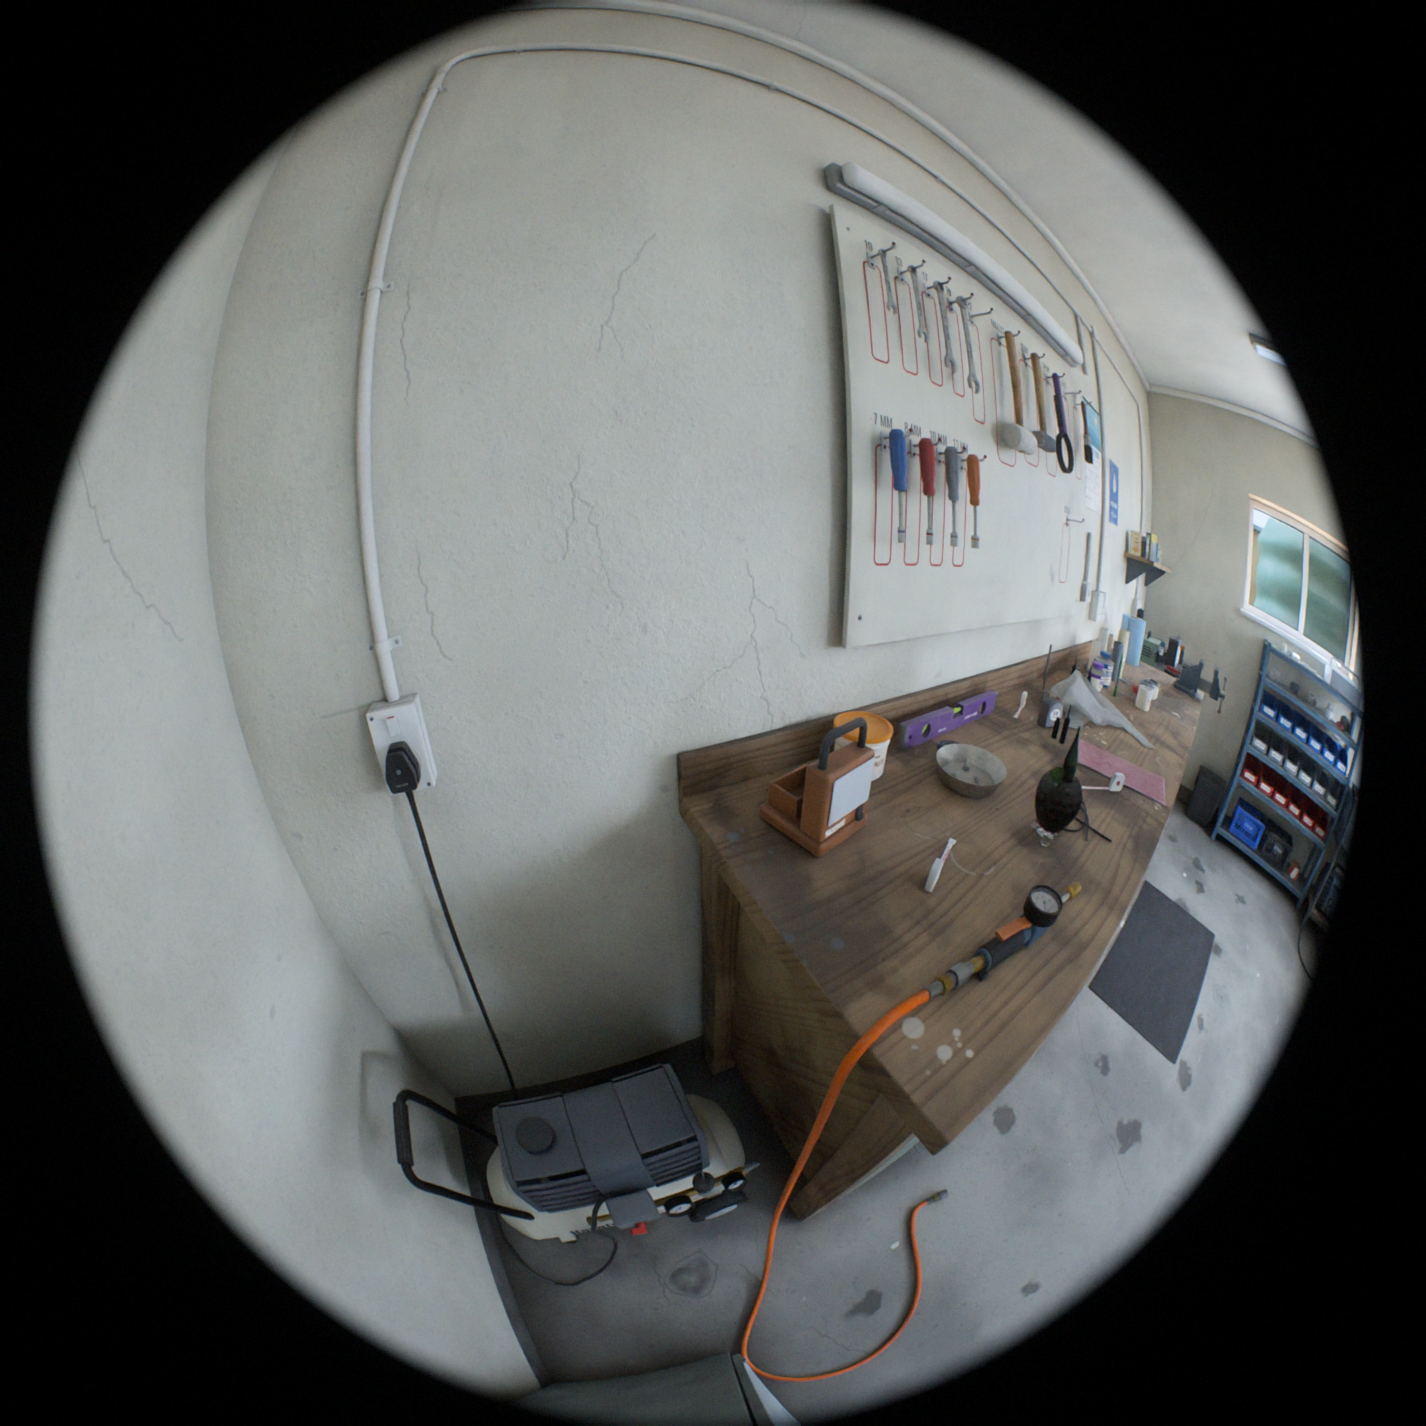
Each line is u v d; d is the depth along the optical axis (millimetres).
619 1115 564
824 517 730
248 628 406
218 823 336
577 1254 546
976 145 422
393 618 513
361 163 184
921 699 959
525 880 724
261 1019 289
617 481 581
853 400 639
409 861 623
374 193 237
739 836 677
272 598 416
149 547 194
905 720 956
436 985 715
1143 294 613
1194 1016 614
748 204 469
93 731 107
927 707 979
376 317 343
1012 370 717
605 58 215
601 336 495
